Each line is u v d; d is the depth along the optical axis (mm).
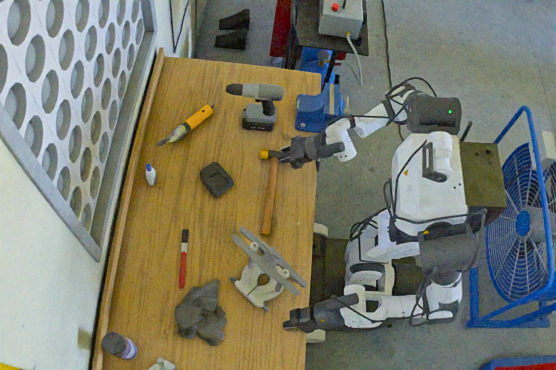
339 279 2395
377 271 1906
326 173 2819
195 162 1812
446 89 3178
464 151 1302
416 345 2454
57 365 1140
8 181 823
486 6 3622
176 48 2359
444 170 1166
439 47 3337
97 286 1506
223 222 1728
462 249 1169
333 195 2766
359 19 2065
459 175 1272
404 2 3497
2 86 803
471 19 3521
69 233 1204
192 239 1691
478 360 2440
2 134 757
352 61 3183
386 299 1445
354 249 1941
